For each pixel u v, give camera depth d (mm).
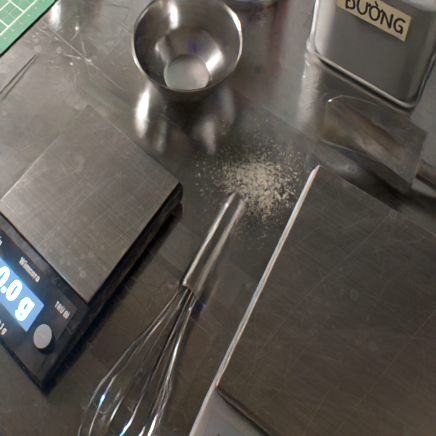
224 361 499
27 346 539
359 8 652
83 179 612
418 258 531
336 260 531
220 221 592
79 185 608
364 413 465
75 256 567
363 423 461
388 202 626
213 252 574
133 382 536
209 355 547
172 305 557
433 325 500
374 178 642
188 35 738
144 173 614
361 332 497
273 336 497
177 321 533
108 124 647
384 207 558
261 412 466
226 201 608
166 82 713
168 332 559
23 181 611
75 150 630
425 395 471
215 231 586
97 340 556
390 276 523
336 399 470
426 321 501
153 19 718
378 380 477
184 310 569
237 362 486
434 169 615
